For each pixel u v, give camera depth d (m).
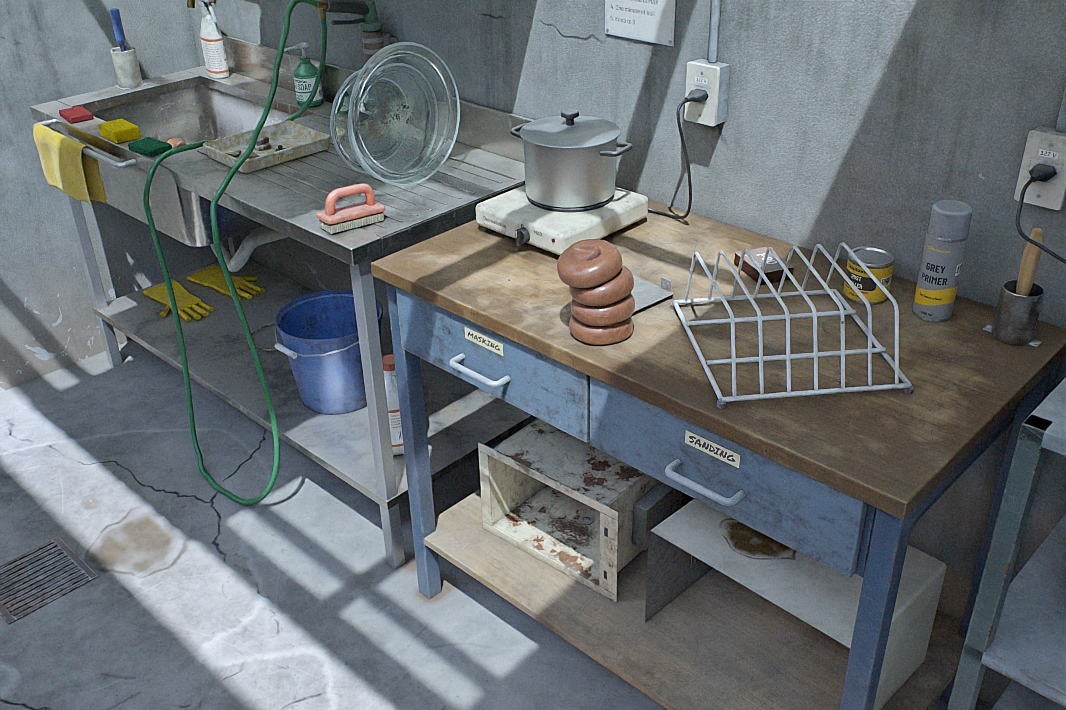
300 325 2.831
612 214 2.059
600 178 2.041
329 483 2.857
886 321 1.771
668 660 2.028
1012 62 1.636
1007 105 1.666
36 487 2.872
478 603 2.442
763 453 1.491
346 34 2.807
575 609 2.154
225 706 2.194
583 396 1.739
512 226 2.055
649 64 2.134
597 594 2.190
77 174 2.780
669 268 1.970
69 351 3.434
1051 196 1.631
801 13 1.855
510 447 2.272
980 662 1.557
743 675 1.991
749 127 2.024
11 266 3.199
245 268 3.569
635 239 2.090
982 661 1.554
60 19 3.058
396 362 2.146
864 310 1.807
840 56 1.834
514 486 2.379
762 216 2.083
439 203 2.291
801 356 1.635
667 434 1.630
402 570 2.546
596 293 1.663
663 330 1.762
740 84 2.000
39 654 2.334
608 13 2.152
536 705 2.177
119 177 2.911
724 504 1.545
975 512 2.001
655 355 1.690
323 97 2.977
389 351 3.051
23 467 2.955
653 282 1.920
